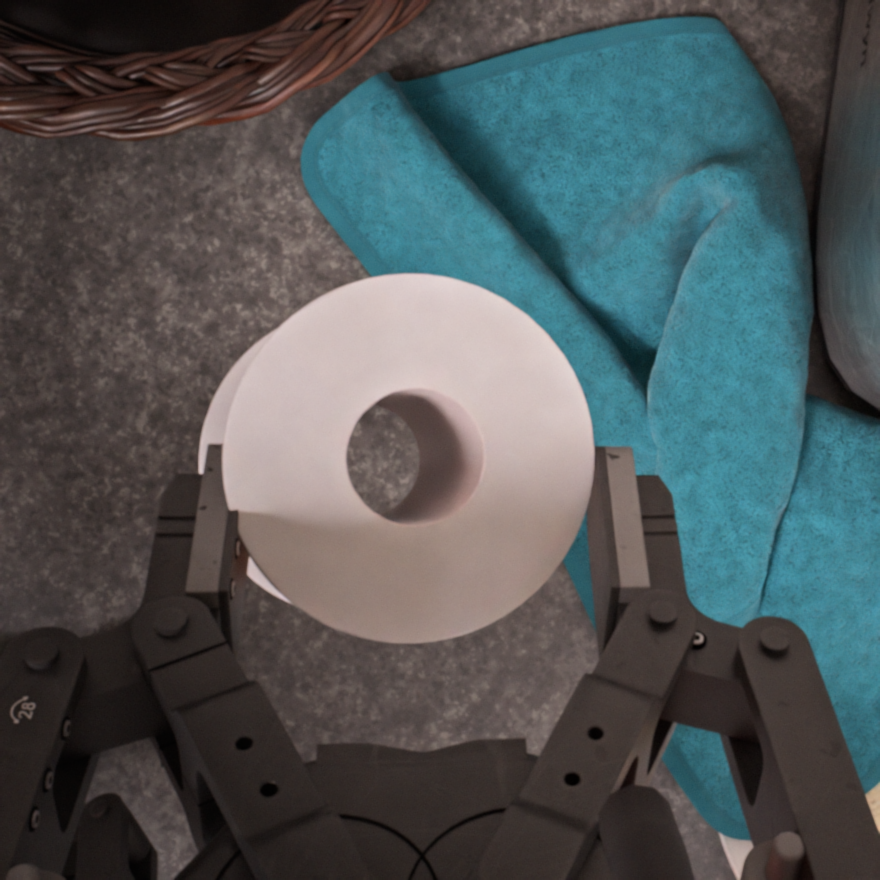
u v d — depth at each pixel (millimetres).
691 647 276
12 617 539
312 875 220
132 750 546
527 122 581
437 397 302
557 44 584
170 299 555
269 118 564
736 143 578
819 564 564
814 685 269
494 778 247
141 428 551
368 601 287
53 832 241
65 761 256
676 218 572
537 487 300
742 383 561
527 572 298
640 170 587
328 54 495
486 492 297
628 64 589
